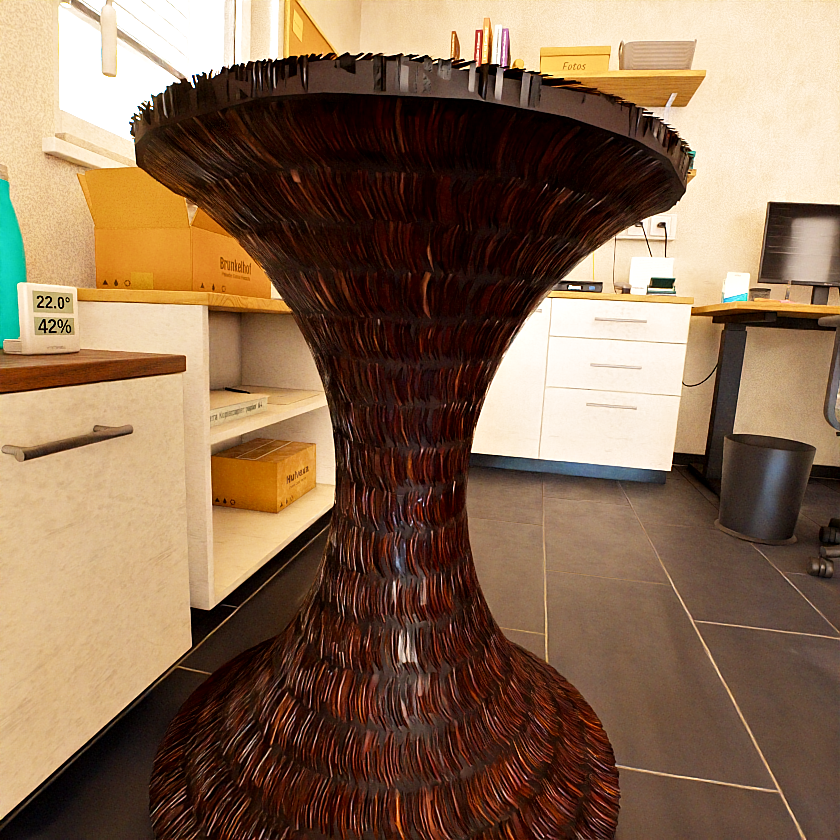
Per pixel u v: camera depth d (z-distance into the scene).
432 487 0.611
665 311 2.007
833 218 2.052
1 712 0.515
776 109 2.202
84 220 1.079
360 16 2.465
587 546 1.488
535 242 0.482
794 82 2.171
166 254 0.959
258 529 1.314
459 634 0.625
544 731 0.655
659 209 0.600
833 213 2.049
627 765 0.720
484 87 0.338
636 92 2.168
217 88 0.365
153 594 0.737
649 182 0.473
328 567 0.657
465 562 0.657
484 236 0.457
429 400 0.568
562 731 0.691
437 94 0.338
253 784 0.566
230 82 0.358
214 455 1.447
